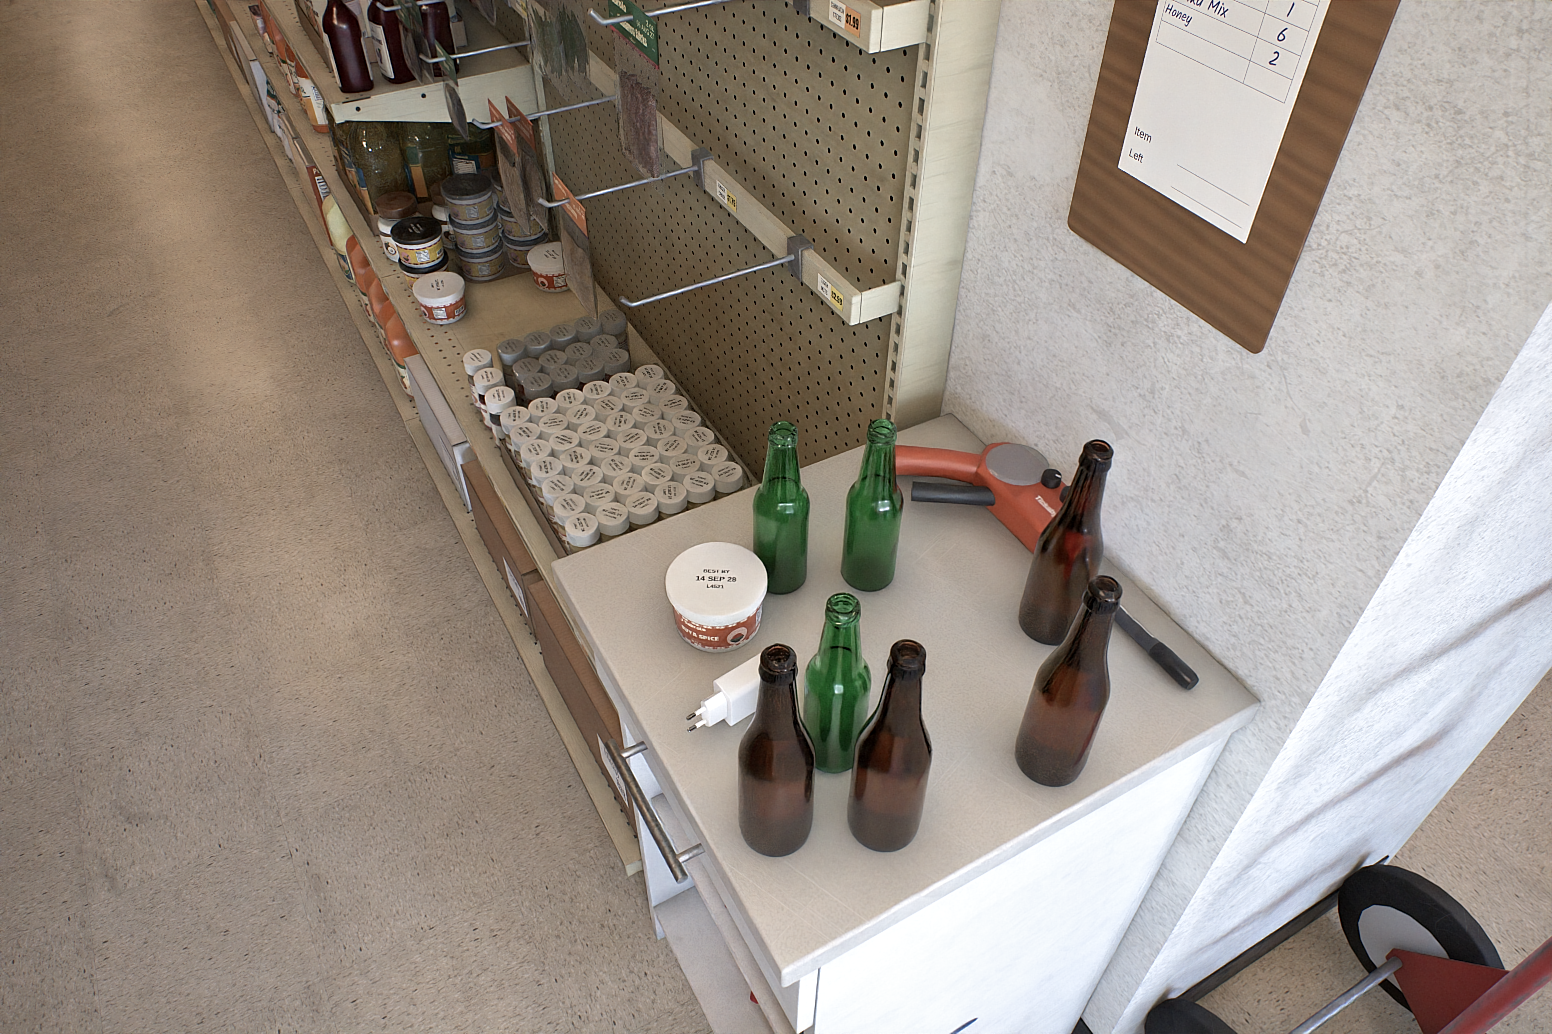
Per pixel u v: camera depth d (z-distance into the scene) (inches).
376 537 92.66
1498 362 27.41
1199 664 40.11
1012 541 44.59
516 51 82.51
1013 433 47.17
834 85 45.96
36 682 81.41
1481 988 57.47
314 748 77.49
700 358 71.81
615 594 42.31
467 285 84.60
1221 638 39.96
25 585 88.36
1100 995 57.87
